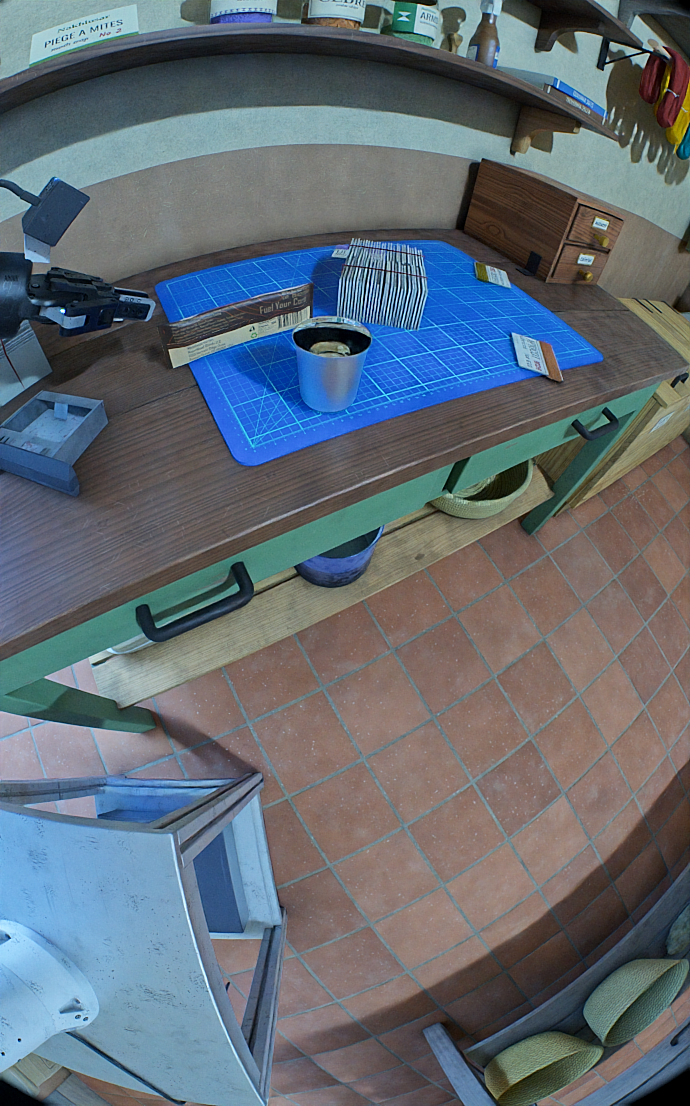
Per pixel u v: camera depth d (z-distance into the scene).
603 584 1.218
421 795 0.885
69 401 0.342
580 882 0.726
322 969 0.611
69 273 0.258
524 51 0.291
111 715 0.687
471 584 1.187
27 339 0.351
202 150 0.407
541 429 0.519
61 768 0.816
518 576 1.211
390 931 0.683
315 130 0.446
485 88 0.387
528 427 0.423
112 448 0.348
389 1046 0.433
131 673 0.780
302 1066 0.368
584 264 0.620
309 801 0.864
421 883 0.760
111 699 0.729
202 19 0.166
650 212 0.850
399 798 0.880
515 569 1.222
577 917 0.660
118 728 0.756
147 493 0.326
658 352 0.580
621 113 0.434
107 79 0.207
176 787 0.738
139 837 0.248
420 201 0.663
